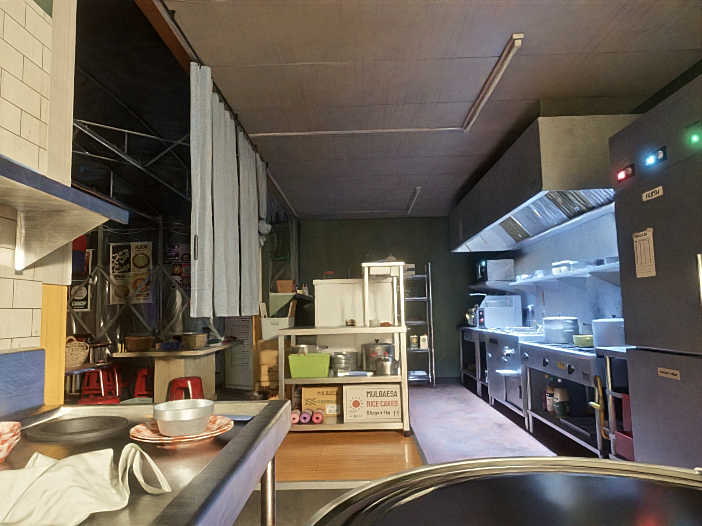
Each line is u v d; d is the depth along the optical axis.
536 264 5.584
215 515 0.608
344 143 4.119
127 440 0.975
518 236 5.766
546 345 3.880
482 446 3.872
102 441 0.973
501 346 4.971
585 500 0.504
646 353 2.229
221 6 2.249
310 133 3.830
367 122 3.675
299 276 7.256
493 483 0.559
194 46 2.577
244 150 3.745
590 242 4.275
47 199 1.160
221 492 0.640
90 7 2.708
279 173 4.951
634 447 2.349
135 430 0.964
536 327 5.584
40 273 1.344
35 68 1.347
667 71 2.991
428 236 7.423
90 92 4.121
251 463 0.811
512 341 4.608
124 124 4.775
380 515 0.479
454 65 2.849
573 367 3.258
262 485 1.206
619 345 3.157
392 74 2.939
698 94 1.850
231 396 6.559
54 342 1.397
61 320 1.433
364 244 7.433
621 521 0.453
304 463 2.720
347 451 2.932
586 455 3.570
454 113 3.548
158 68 3.632
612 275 3.765
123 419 1.127
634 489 0.531
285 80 2.979
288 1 2.226
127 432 1.043
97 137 3.962
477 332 5.953
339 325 3.948
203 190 2.595
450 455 3.656
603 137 3.152
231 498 0.684
